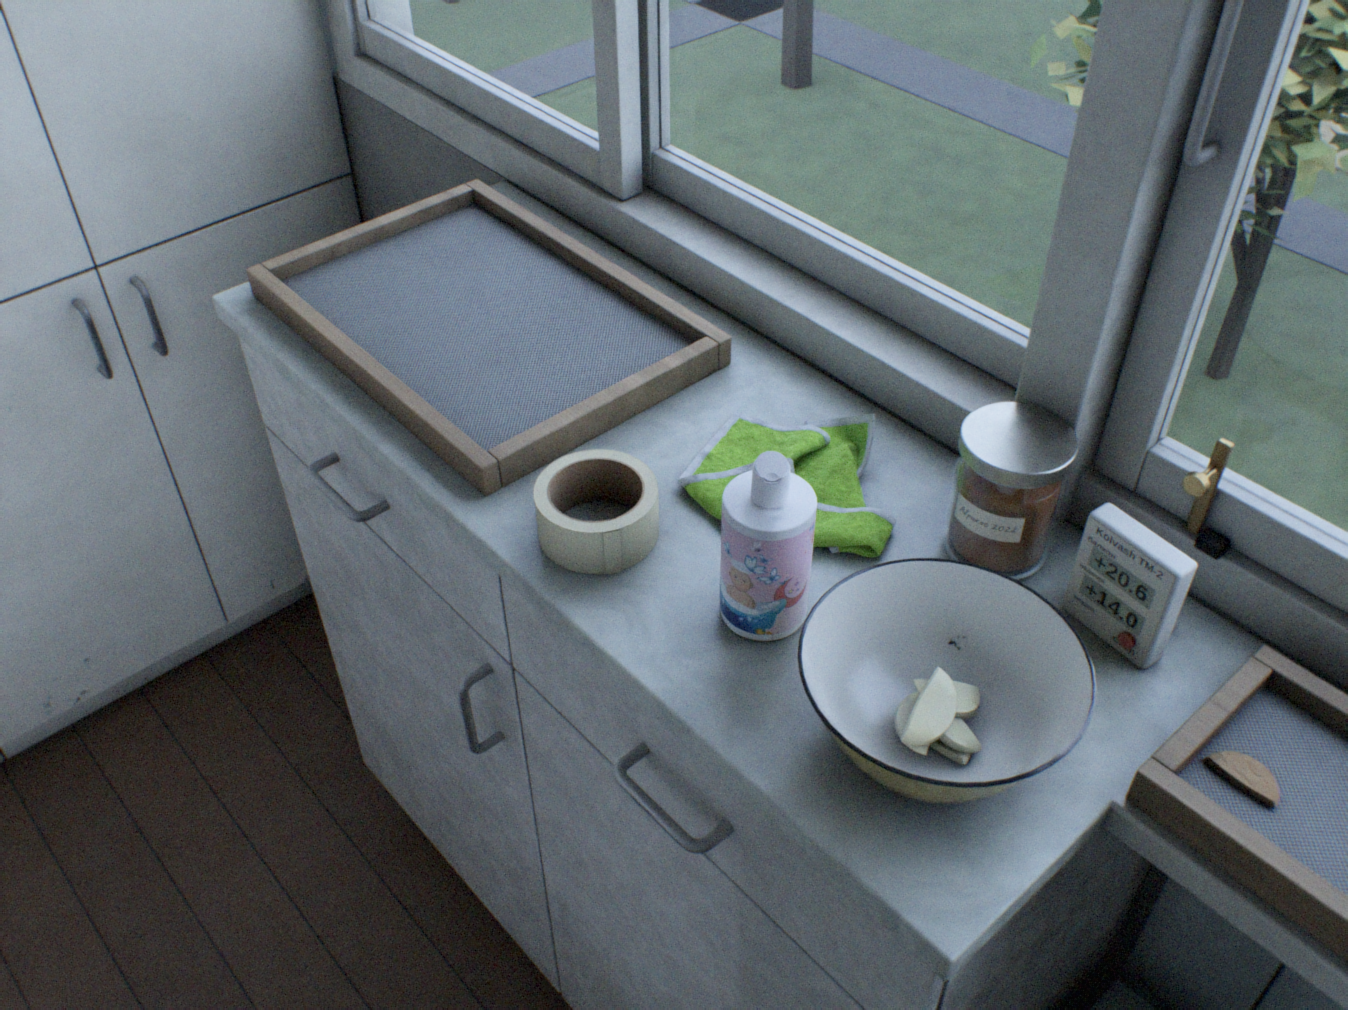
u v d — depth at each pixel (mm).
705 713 912
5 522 1762
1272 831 817
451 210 1435
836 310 1218
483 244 1381
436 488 1100
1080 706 825
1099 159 847
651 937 1228
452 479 1109
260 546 2105
